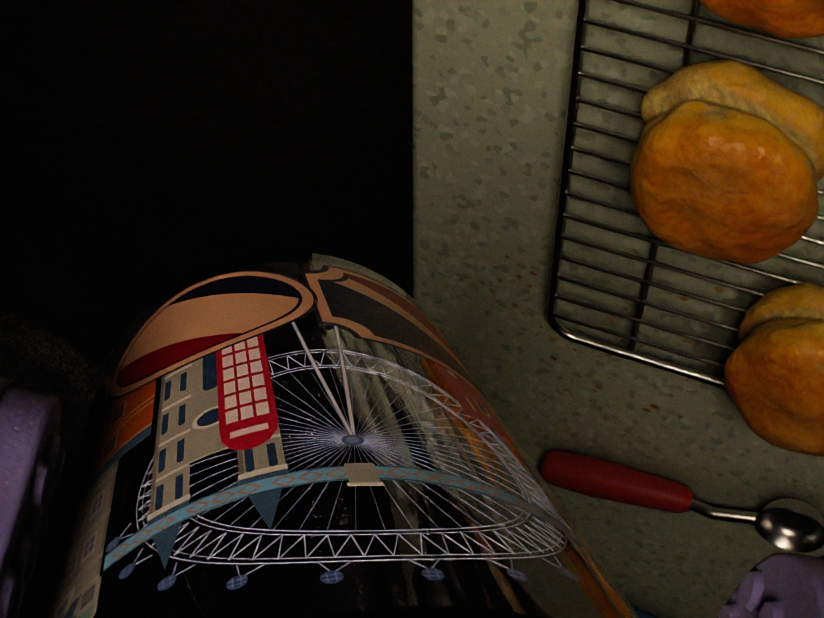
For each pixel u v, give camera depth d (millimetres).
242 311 120
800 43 492
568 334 624
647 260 572
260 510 90
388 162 1768
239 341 114
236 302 122
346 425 100
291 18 1657
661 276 601
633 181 491
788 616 99
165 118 1871
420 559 84
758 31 495
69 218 2119
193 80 1798
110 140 1949
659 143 473
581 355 659
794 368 523
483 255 635
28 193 2114
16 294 2333
